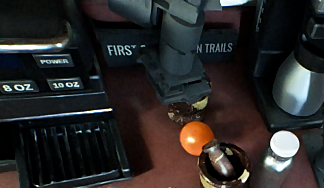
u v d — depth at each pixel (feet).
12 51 0.984
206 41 2.485
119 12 1.361
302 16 2.170
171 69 1.622
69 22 1.099
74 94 1.298
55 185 1.749
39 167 1.751
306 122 2.459
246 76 2.717
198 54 2.566
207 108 2.430
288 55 2.446
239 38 2.837
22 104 1.255
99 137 2.018
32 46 0.993
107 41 2.208
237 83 2.648
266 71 2.529
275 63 2.480
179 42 1.453
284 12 2.098
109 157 1.877
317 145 2.478
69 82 1.219
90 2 2.199
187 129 2.008
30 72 1.145
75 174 1.791
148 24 1.394
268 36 2.229
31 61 1.112
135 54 1.683
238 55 2.823
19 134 1.822
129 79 2.377
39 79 1.179
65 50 1.118
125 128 2.158
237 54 2.827
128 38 2.239
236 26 2.717
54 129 1.883
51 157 1.879
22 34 1.045
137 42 2.288
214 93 2.526
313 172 2.372
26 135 1.832
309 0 1.608
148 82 2.409
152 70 1.628
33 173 1.747
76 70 1.198
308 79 2.149
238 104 2.533
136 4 1.324
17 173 1.718
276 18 2.120
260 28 2.249
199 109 2.156
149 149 2.123
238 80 2.669
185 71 1.661
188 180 2.078
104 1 2.239
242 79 2.687
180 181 2.060
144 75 2.433
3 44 0.964
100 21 2.316
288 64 2.201
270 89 2.514
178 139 2.221
